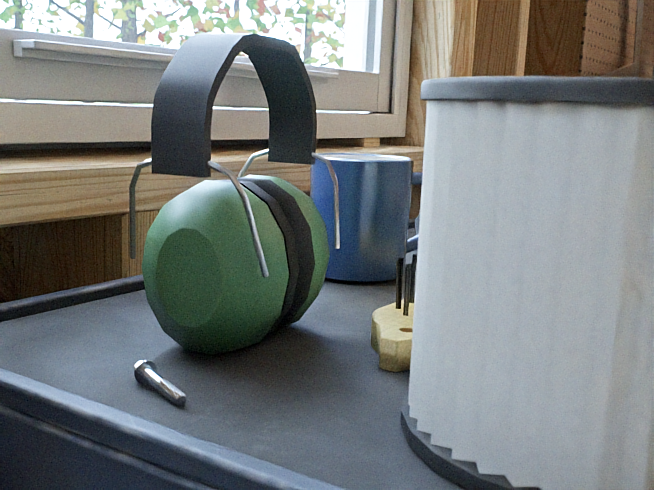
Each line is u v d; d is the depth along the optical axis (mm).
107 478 312
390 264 599
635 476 251
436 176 292
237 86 772
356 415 343
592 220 243
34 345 420
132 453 302
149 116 668
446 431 295
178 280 396
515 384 266
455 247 283
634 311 245
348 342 450
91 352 413
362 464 296
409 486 280
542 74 1613
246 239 386
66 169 539
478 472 276
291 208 431
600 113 237
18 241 665
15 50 560
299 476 267
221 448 286
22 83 572
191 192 397
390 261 599
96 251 611
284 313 427
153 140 376
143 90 670
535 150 253
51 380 370
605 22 1531
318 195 597
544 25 1598
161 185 616
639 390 248
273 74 462
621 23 1634
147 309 502
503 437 273
